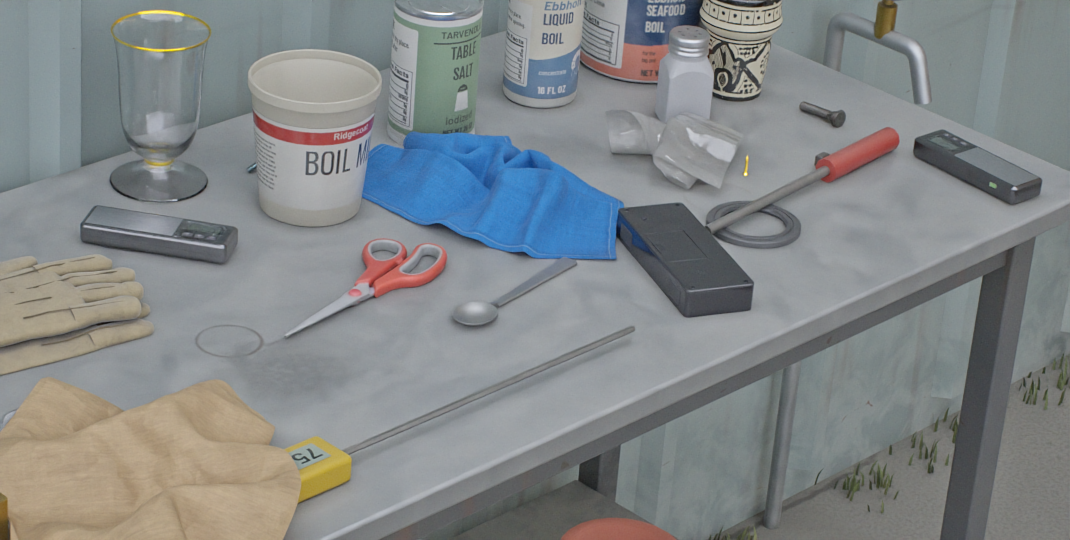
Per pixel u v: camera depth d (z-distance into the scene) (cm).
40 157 273.1
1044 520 392.2
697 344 253.4
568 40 291.3
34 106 270.7
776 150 289.5
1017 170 284.3
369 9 298.4
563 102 294.6
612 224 269.9
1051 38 395.9
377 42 301.1
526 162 275.1
